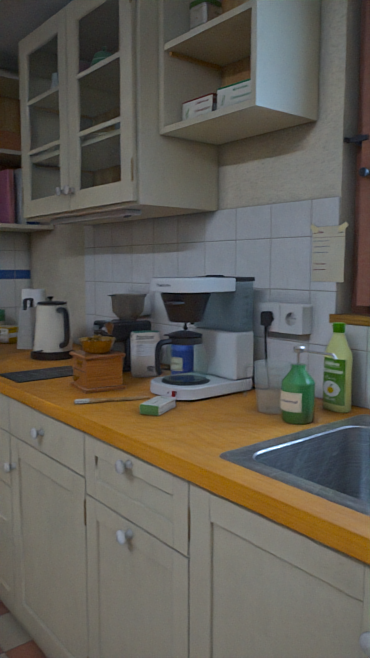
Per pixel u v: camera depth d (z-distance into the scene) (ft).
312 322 5.186
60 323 7.301
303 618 2.964
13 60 9.060
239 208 5.823
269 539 3.089
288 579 3.029
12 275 9.826
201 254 6.339
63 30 6.297
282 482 3.161
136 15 5.317
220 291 5.100
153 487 3.979
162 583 3.972
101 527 4.610
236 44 5.270
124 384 5.785
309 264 5.169
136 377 6.142
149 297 7.146
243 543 3.288
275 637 3.135
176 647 3.850
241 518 3.254
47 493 5.398
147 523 4.030
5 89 9.094
